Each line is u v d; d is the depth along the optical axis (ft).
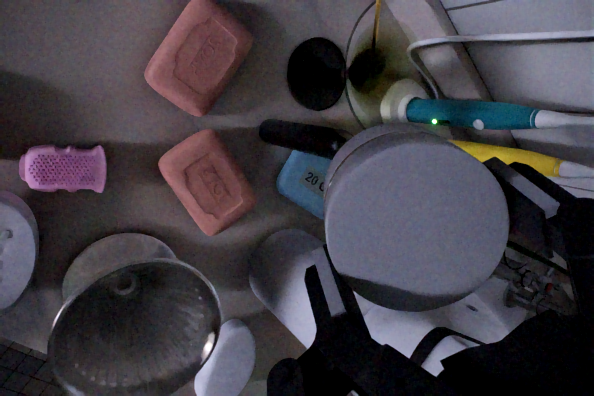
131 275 1.234
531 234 0.461
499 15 1.304
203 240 1.346
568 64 1.293
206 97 1.162
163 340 1.130
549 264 1.672
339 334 0.410
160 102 1.185
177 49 1.095
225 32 1.144
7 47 0.982
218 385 1.371
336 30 1.427
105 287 1.139
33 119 1.039
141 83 1.148
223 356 1.358
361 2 1.453
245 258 1.441
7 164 1.032
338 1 1.406
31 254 1.029
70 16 1.032
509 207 0.484
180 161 1.166
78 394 0.932
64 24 1.029
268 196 1.433
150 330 1.156
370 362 0.357
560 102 1.446
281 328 1.590
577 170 1.257
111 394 0.993
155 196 1.236
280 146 1.287
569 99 1.409
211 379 1.350
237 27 1.162
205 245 1.353
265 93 1.344
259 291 1.397
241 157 1.350
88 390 0.958
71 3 1.027
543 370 0.305
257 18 1.276
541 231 0.430
